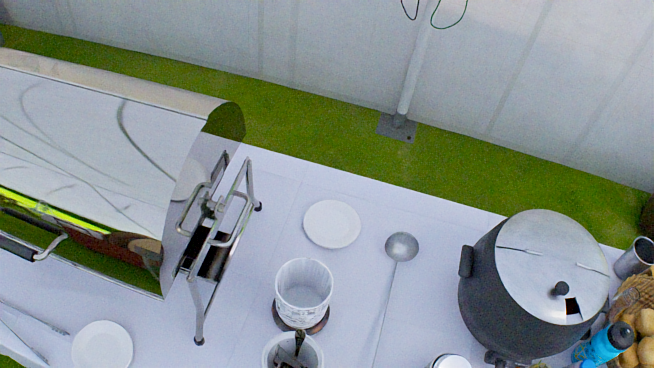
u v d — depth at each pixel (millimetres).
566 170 2497
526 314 878
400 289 1154
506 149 2534
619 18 1753
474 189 2343
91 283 1064
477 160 2461
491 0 1886
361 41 2241
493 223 1300
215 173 918
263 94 2575
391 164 2379
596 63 1954
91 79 825
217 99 865
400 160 2401
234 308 1078
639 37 1787
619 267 1216
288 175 1321
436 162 2420
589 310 878
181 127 748
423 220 1281
